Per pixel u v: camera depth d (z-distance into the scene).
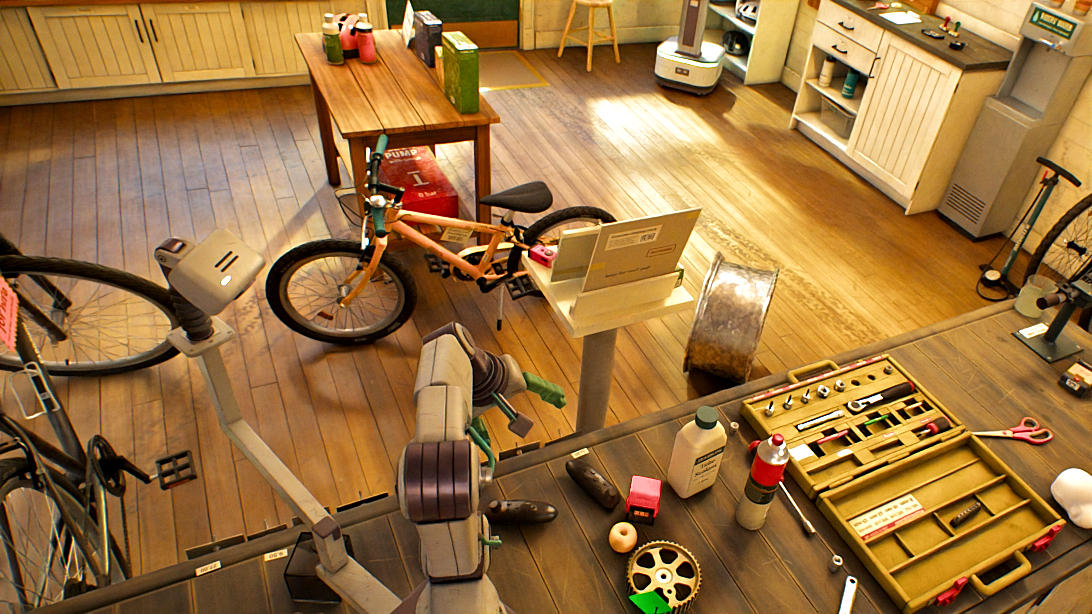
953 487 1.551
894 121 4.188
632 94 5.074
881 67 4.173
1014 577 1.368
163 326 2.814
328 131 3.539
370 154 3.417
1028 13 3.571
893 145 4.235
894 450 1.578
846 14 4.302
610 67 5.390
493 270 2.989
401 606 0.976
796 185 4.387
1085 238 3.865
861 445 1.575
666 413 1.609
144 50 3.956
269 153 3.858
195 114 4.061
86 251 3.080
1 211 3.203
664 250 1.417
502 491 1.398
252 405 2.584
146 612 1.139
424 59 3.225
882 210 4.296
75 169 3.515
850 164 4.651
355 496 2.363
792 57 5.476
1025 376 1.880
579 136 4.486
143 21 3.891
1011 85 3.856
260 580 1.202
